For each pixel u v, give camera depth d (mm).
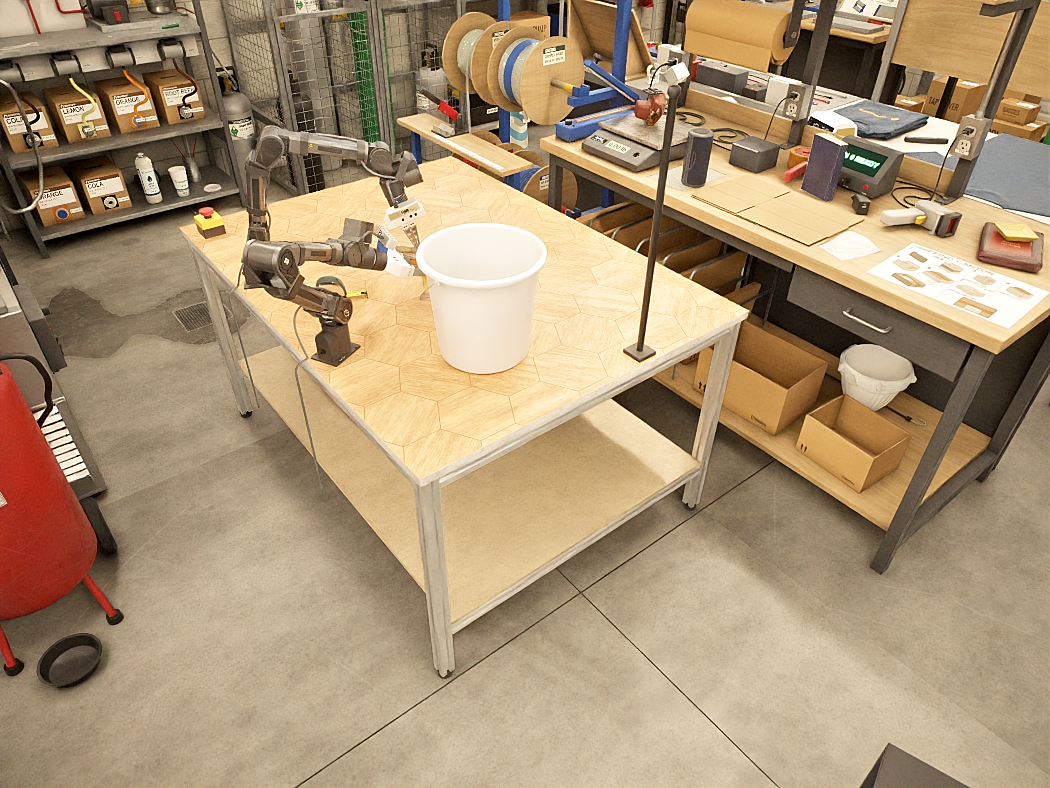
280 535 2382
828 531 2418
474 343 1694
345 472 2282
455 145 2941
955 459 2462
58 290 3580
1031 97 5018
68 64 3521
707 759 1829
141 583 2228
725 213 2228
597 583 2245
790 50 2511
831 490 2345
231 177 4447
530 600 2194
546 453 2359
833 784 1784
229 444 2721
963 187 2307
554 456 2348
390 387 1726
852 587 2242
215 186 4280
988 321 1762
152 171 4007
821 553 2345
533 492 2223
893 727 1898
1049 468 2664
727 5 2543
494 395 1707
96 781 1773
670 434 2790
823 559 2326
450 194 2606
